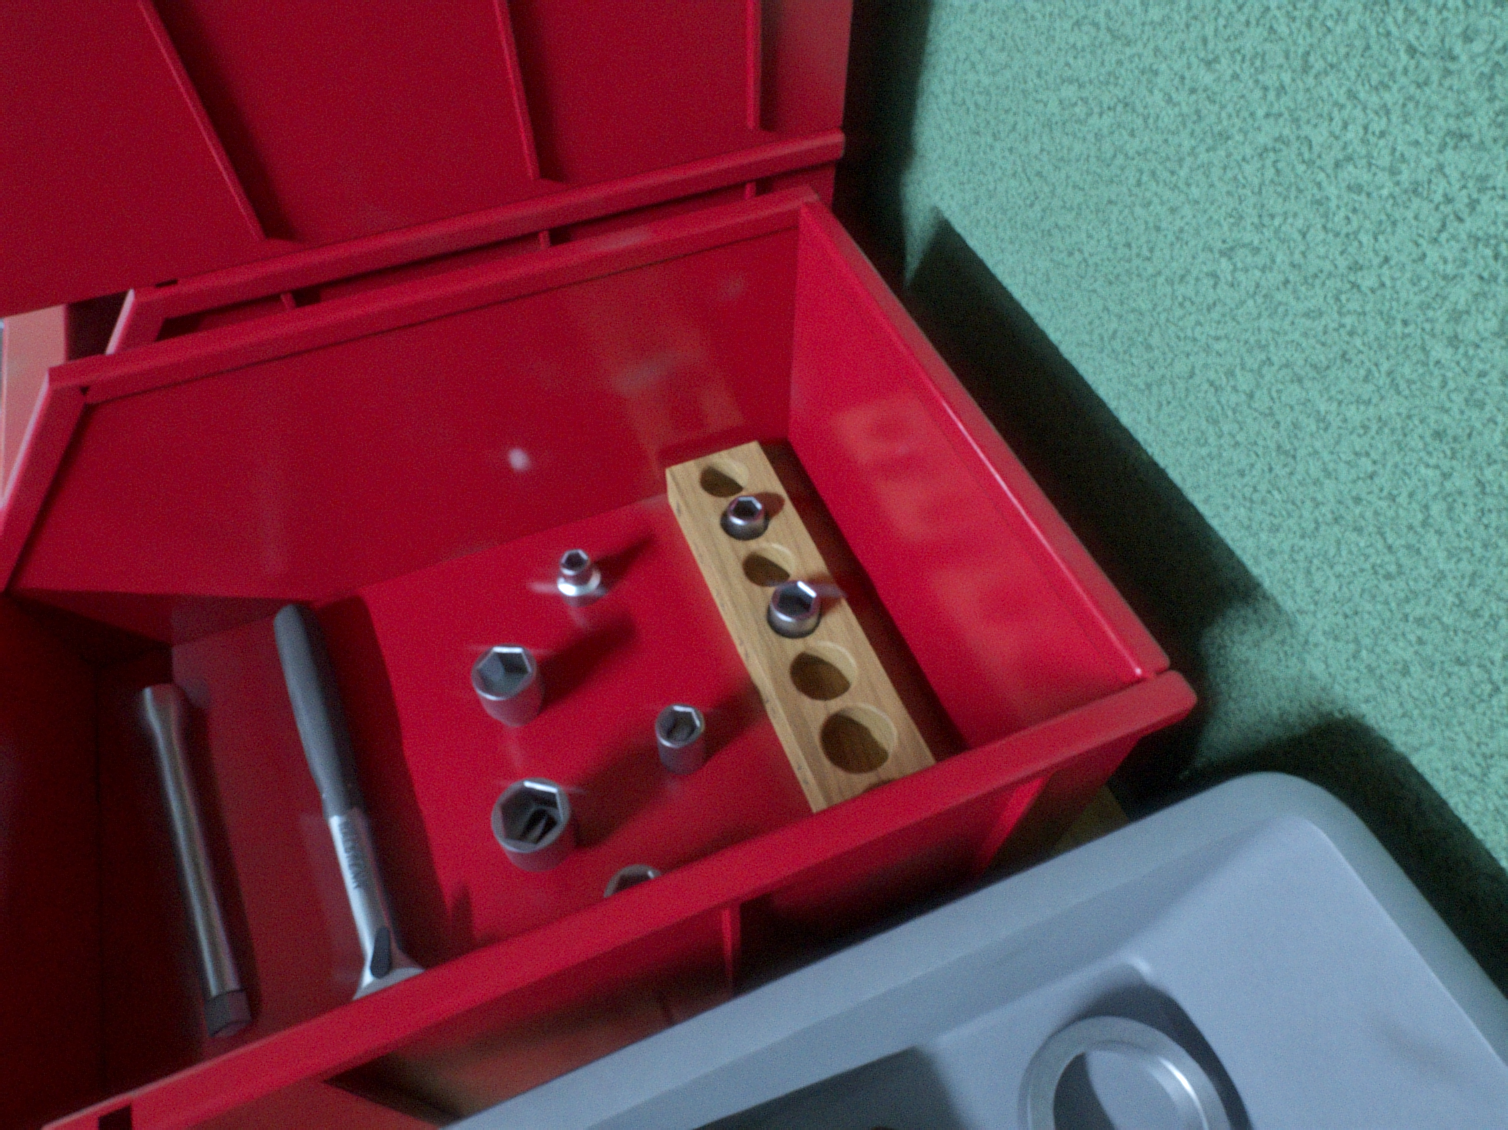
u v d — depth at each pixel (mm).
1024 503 275
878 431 357
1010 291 400
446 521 418
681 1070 210
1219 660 350
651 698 397
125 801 372
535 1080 307
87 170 294
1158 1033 315
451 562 436
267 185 317
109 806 370
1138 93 301
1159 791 414
